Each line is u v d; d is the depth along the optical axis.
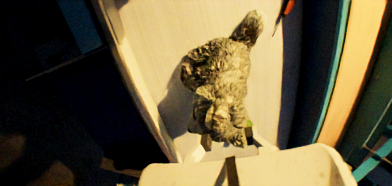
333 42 0.332
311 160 0.096
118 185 0.589
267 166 0.109
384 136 0.603
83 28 0.176
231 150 0.552
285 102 0.526
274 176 0.100
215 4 0.314
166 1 0.286
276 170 0.103
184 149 0.480
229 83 0.250
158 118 0.344
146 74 0.343
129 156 0.496
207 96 0.228
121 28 0.254
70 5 0.159
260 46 0.392
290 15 0.375
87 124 0.457
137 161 0.468
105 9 0.188
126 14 0.275
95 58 0.317
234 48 0.288
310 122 0.505
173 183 0.130
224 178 0.117
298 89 0.525
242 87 0.277
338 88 0.406
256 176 0.107
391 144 0.506
